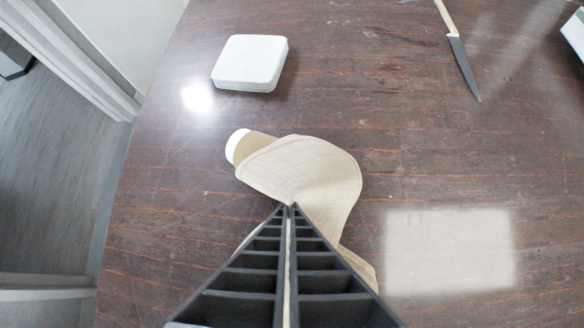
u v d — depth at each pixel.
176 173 0.324
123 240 0.297
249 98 0.353
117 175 1.242
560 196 0.234
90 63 0.963
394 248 0.253
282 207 0.164
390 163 0.290
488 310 0.207
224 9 0.452
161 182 0.322
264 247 0.113
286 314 0.241
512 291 0.209
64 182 1.293
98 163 1.300
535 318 0.190
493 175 0.263
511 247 0.228
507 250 0.227
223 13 0.447
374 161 0.293
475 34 0.352
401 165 0.287
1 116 1.790
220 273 0.082
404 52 0.352
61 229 1.168
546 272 0.206
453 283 0.227
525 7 0.371
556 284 0.197
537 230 0.227
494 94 0.304
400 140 0.299
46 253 1.122
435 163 0.281
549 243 0.218
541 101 0.288
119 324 0.253
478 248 0.236
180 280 0.269
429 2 0.394
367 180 0.286
